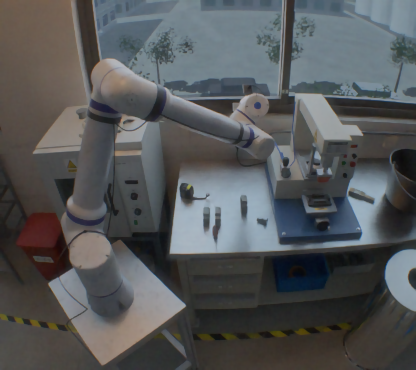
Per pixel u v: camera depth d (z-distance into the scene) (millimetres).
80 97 1676
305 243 1424
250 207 1615
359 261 1984
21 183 2041
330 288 1888
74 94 1662
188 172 1844
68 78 1599
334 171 1528
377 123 1816
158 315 1162
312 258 2068
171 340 1667
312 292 1875
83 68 1603
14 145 1843
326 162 1341
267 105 1315
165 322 1145
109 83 846
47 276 2051
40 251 1848
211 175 1820
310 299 1842
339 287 1889
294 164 1635
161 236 2232
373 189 1705
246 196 1581
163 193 1871
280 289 1873
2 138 1803
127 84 837
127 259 1374
